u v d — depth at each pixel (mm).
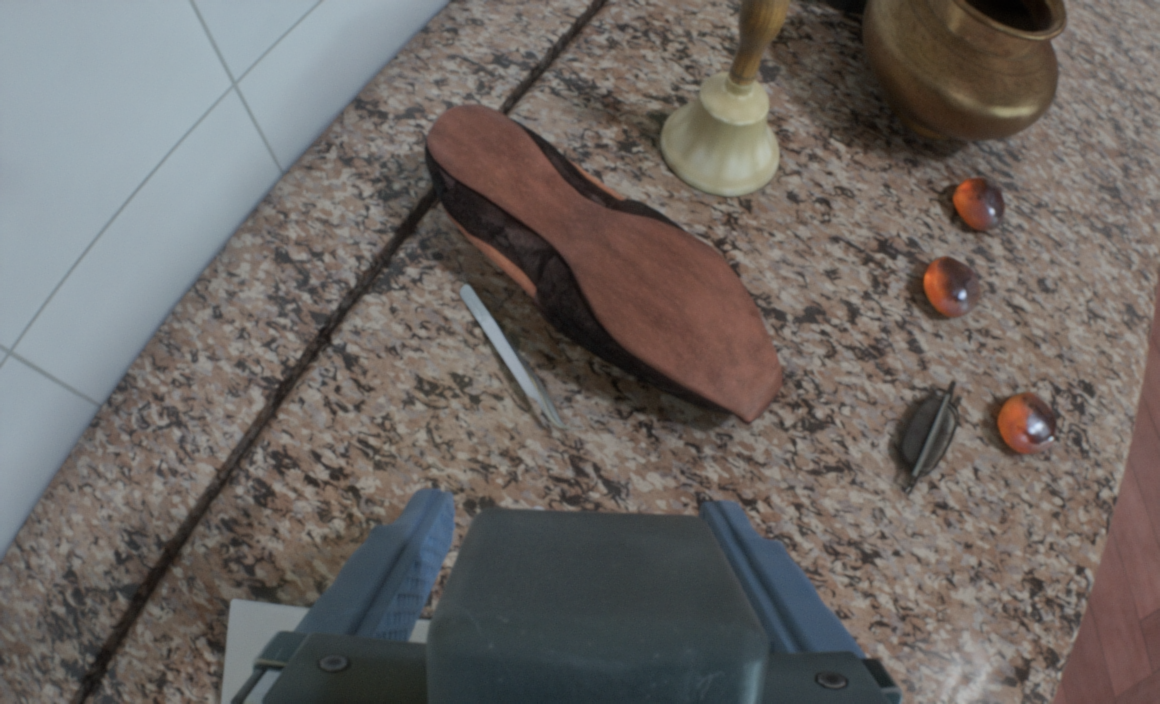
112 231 353
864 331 423
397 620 134
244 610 347
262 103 412
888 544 376
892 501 385
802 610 130
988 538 376
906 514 382
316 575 370
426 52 505
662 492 388
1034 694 341
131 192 352
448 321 424
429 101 486
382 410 404
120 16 285
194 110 364
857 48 512
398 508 384
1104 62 526
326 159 469
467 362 415
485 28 513
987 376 413
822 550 375
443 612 63
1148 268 445
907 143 478
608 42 508
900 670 350
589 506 385
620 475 391
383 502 385
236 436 398
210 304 429
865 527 380
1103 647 1166
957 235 450
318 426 401
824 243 446
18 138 268
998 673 347
